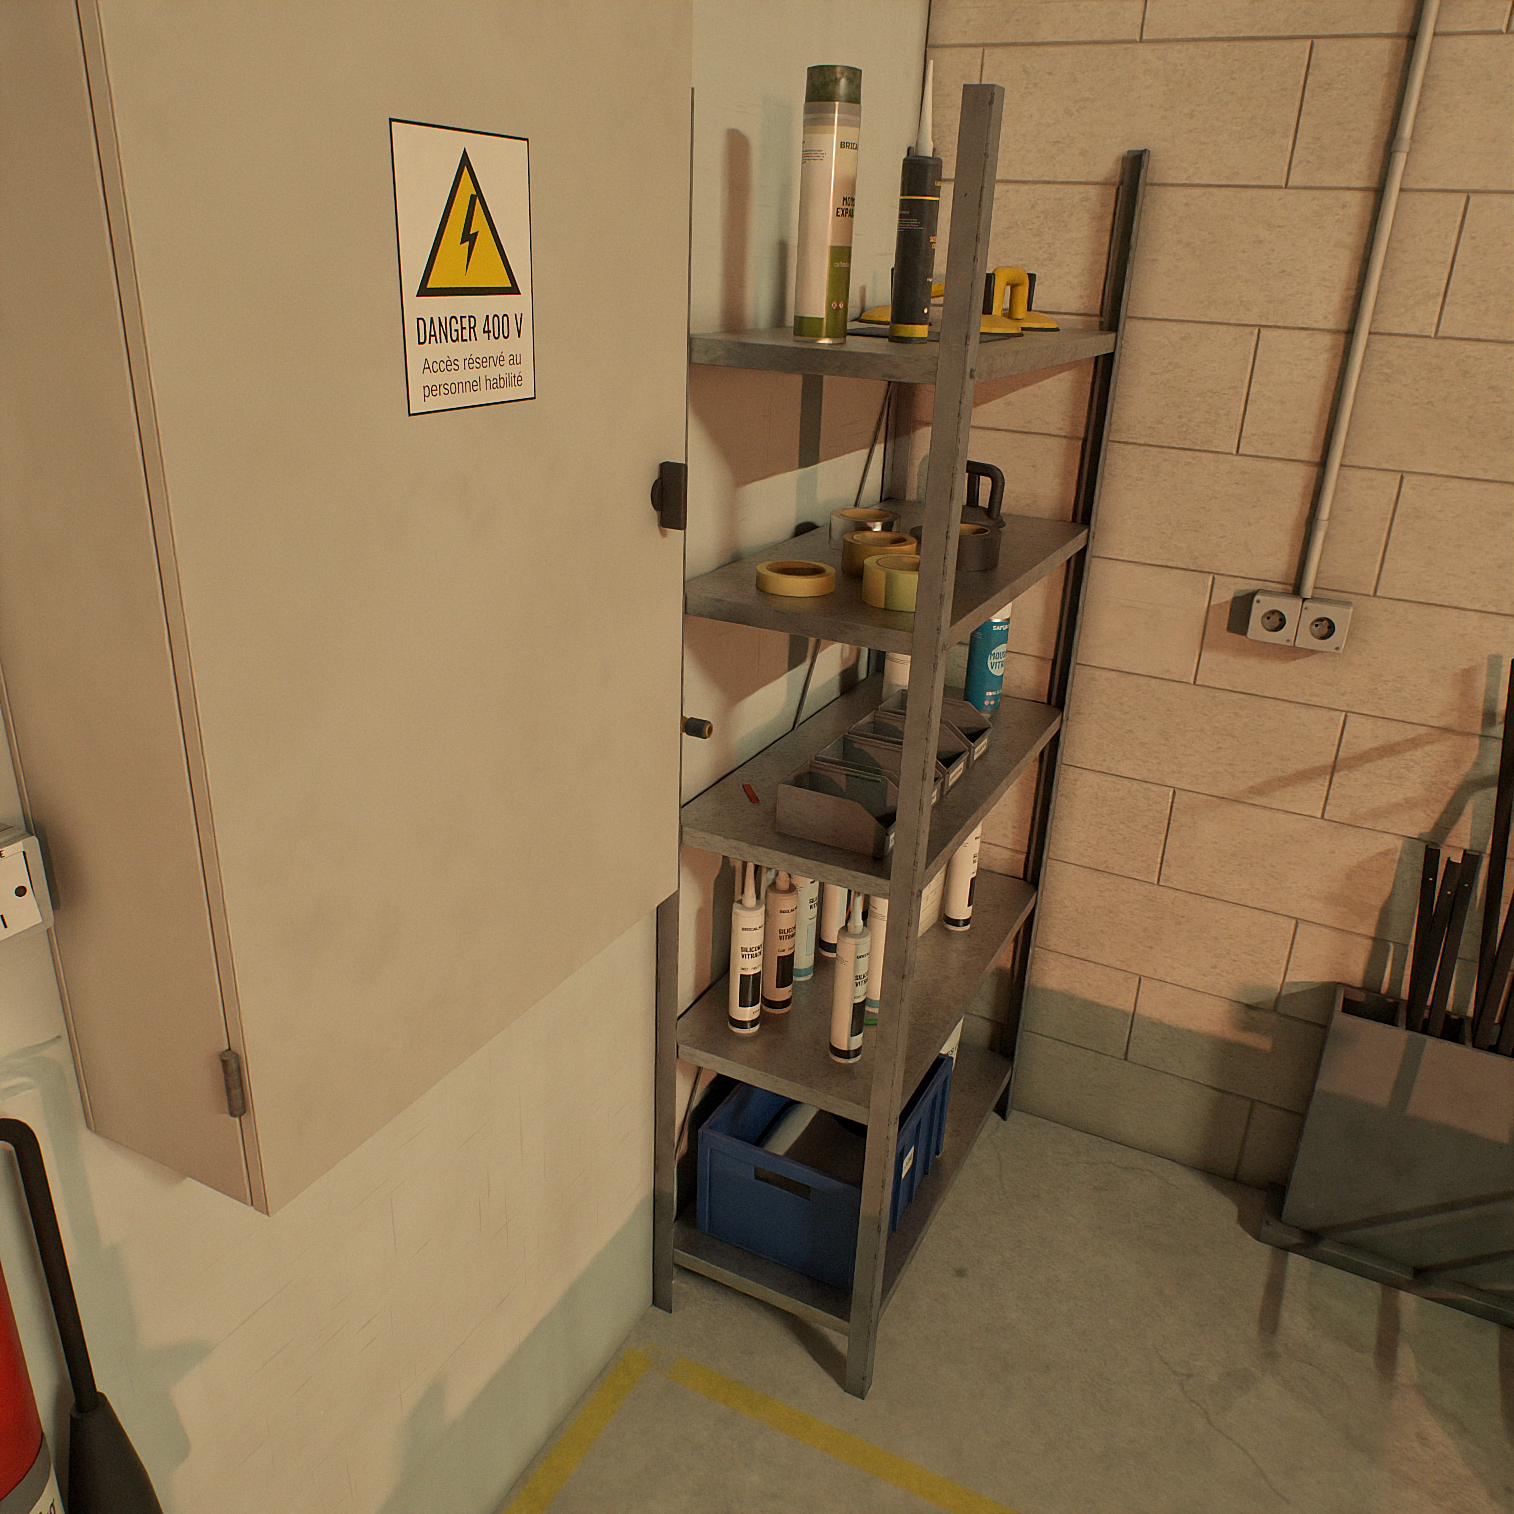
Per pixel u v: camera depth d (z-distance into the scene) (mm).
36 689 848
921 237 1539
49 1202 910
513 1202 1651
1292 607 2037
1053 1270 2251
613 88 1018
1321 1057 2211
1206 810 2266
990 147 1298
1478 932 2121
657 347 1157
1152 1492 1853
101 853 877
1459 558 1952
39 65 663
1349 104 1826
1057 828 2410
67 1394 1055
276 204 751
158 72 667
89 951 926
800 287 1517
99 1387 1084
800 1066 1874
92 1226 1041
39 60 662
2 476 790
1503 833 2010
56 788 876
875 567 1609
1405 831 2122
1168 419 2079
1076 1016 2526
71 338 721
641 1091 1928
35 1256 997
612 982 1770
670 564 1262
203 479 745
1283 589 2084
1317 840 2193
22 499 789
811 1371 2027
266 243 750
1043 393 2157
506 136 917
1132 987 2448
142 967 901
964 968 2150
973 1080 2529
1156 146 1957
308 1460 1371
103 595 783
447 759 1007
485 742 1048
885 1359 2055
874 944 1971
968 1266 2251
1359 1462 1914
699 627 1781
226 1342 1215
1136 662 2236
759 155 1655
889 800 1785
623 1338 2062
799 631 1586
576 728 1169
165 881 853
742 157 1618
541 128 950
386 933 984
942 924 2288
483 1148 1557
